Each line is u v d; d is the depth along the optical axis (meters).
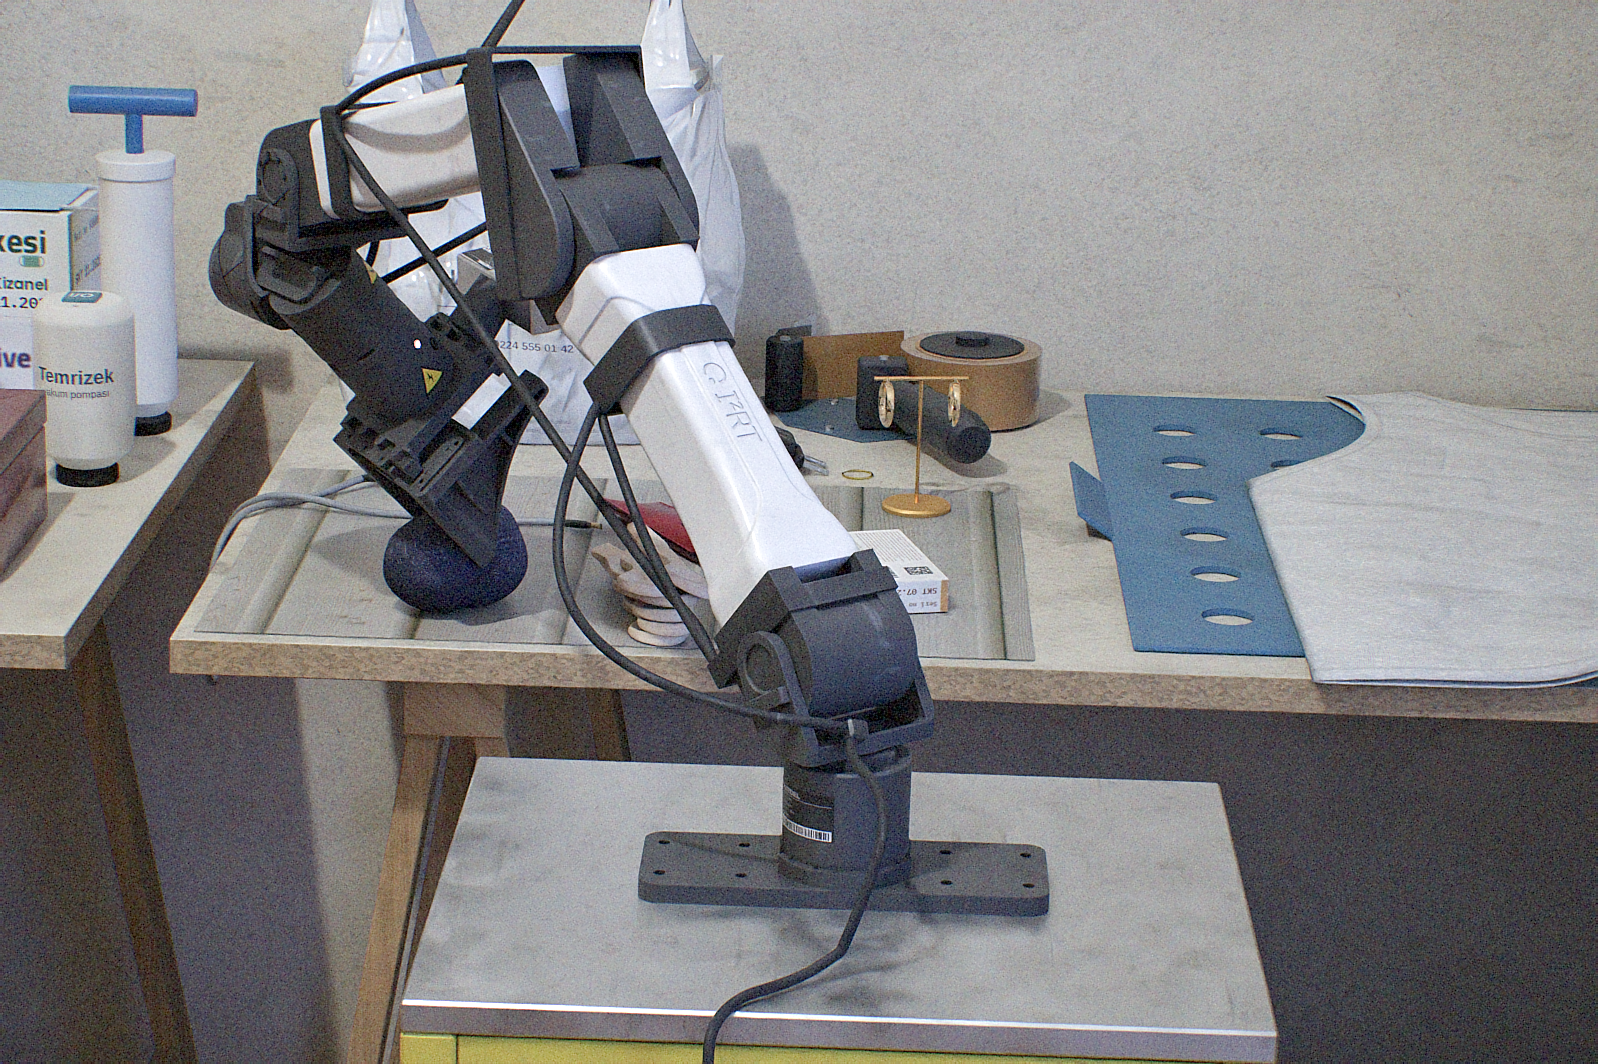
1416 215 2.734
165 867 2.914
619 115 1.876
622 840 1.842
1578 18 2.688
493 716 2.185
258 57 2.722
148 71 2.728
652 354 1.806
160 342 2.543
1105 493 2.469
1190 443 2.600
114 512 2.381
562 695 2.863
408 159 1.957
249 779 2.890
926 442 2.603
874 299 2.764
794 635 1.741
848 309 2.767
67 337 2.390
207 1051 2.960
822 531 1.785
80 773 2.893
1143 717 2.856
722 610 1.784
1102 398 2.715
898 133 2.726
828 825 1.756
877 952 1.715
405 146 1.957
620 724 2.769
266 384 2.796
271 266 2.090
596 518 2.393
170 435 2.565
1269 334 2.764
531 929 1.730
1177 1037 1.642
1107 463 2.543
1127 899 1.786
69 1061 2.966
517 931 1.727
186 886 2.918
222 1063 2.963
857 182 2.738
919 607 2.216
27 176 2.753
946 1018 1.645
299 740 2.880
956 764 2.871
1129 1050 1.644
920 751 2.869
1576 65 2.698
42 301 2.409
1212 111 2.715
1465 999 2.918
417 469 2.109
